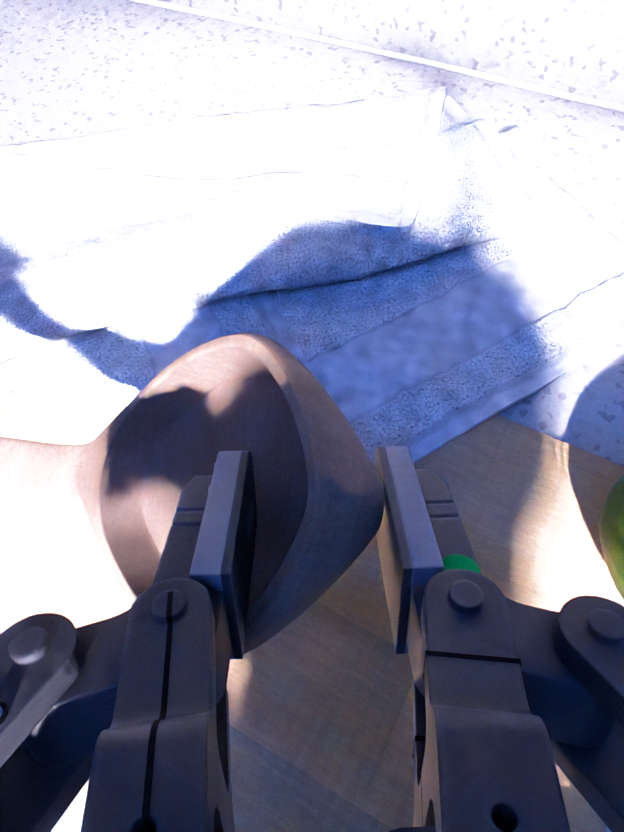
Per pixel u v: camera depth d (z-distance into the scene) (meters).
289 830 0.178
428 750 0.063
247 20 0.378
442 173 0.281
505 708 0.064
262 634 0.103
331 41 0.359
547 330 0.249
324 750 0.187
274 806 0.182
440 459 0.228
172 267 0.261
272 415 0.131
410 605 0.089
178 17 0.393
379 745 0.186
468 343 0.250
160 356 0.251
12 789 0.074
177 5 0.395
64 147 0.320
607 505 0.185
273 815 0.181
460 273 0.267
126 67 0.373
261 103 0.342
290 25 0.367
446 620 0.075
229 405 0.143
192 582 0.082
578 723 0.075
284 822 0.180
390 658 0.198
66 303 0.255
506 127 0.312
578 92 0.314
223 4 0.378
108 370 0.244
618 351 0.245
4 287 0.270
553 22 0.289
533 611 0.082
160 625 0.075
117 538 0.146
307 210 0.270
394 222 0.266
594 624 0.072
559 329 0.249
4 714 0.064
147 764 0.055
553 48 0.300
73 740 0.075
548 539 0.210
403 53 0.346
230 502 0.100
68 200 0.311
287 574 0.093
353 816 0.178
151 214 0.300
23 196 0.316
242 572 0.099
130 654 0.071
